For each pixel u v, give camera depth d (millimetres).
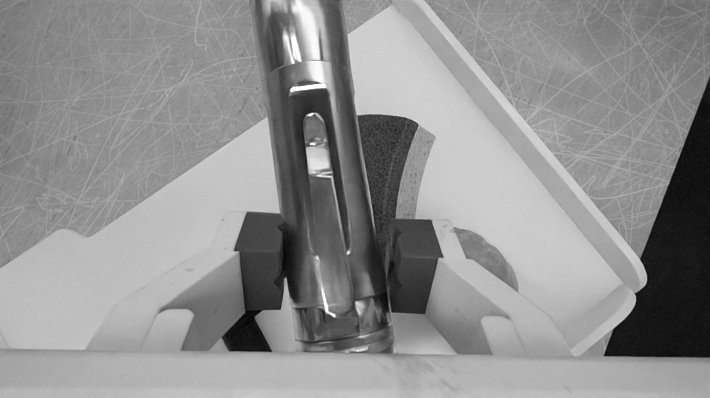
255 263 86
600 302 240
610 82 531
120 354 52
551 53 538
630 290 230
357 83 264
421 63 266
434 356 56
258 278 88
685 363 58
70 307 242
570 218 249
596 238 238
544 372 55
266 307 93
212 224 249
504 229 248
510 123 240
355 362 54
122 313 66
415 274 90
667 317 1361
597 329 216
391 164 192
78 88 534
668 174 511
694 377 56
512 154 256
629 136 519
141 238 248
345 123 96
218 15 549
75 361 51
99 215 506
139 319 65
